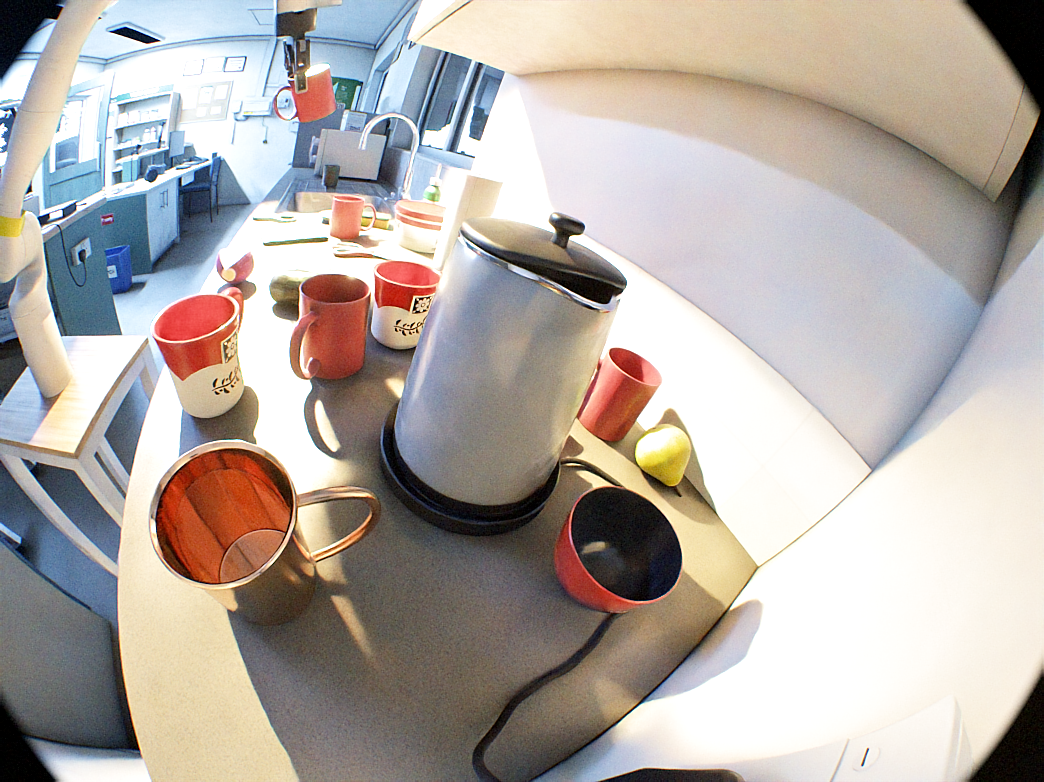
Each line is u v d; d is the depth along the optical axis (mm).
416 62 1359
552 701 177
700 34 199
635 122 414
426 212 729
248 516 189
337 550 200
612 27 266
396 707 147
